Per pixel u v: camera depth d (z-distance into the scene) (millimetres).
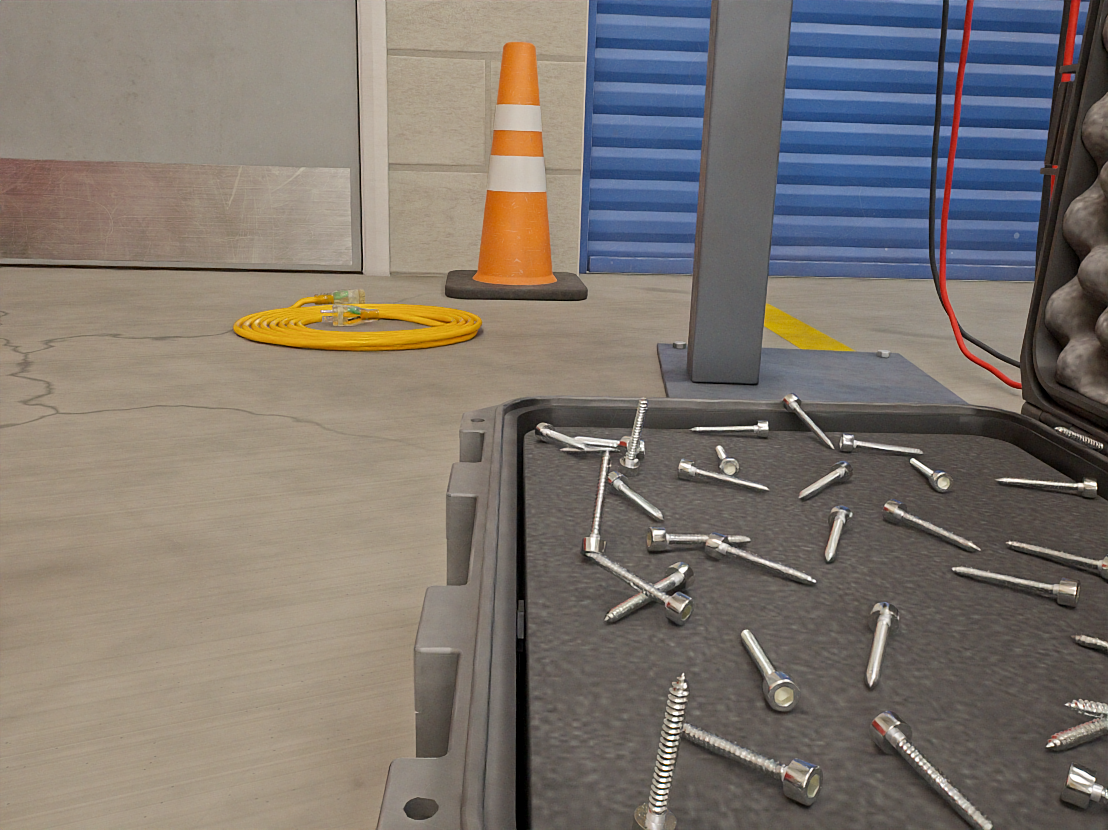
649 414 556
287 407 1025
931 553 392
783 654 309
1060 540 409
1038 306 561
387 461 862
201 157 1972
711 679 293
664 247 2211
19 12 1874
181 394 1063
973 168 2216
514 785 225
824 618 333
